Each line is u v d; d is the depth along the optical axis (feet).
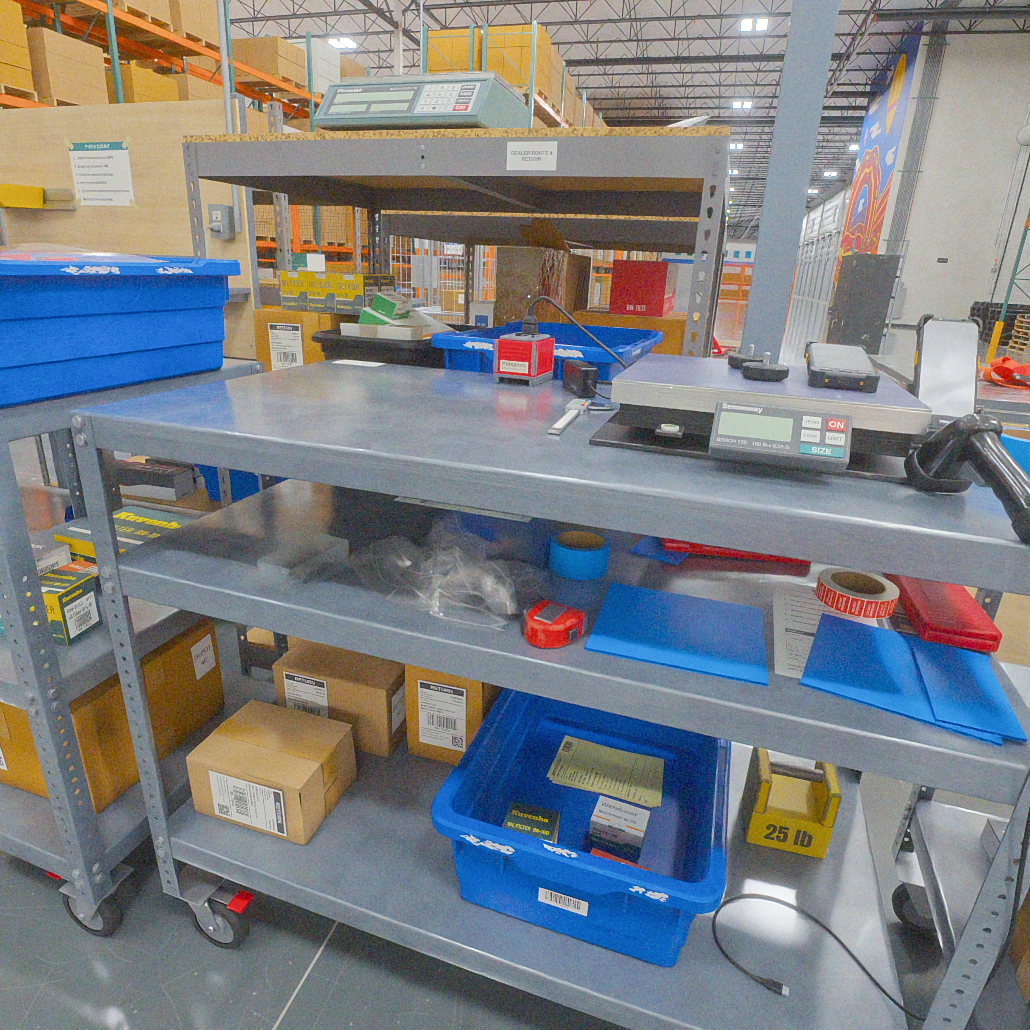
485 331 5.600
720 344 40.354
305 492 4.353
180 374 3.924
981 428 2.134
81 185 8.143
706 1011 3.046
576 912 3.250
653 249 9.860
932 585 3.170
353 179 6.844
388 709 4.439
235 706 5.310
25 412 3.103
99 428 2.964
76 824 3.709
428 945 3.383
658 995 3.109
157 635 4.098
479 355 4.715
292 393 3.575
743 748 4.802
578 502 2.330
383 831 3.960
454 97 4.500
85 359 3.307
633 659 2.635
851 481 2.446
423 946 3.399
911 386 3.093
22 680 3.383
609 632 2.802
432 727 4.444
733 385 2.654
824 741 2.319
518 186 6.288
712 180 4.010
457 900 3.545
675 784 4.397
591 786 4.342
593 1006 3.135
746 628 2.882
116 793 4.326
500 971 3.268
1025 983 3.136
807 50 3.159
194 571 3.198
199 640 4.910
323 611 2.892
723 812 3.370
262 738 4.054
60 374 3.197
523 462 2.492
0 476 3.028
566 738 4.781
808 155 3.297
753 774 4.023
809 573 3.486
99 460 3.179
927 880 3.892
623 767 4.522
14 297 2.892
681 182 5.975
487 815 3.914
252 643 6.458
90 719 4.058
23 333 2.975
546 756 4.603
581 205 7.021
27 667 3.330
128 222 8.130
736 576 3.413
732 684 2.502
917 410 2.373
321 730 4.158
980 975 2.405
